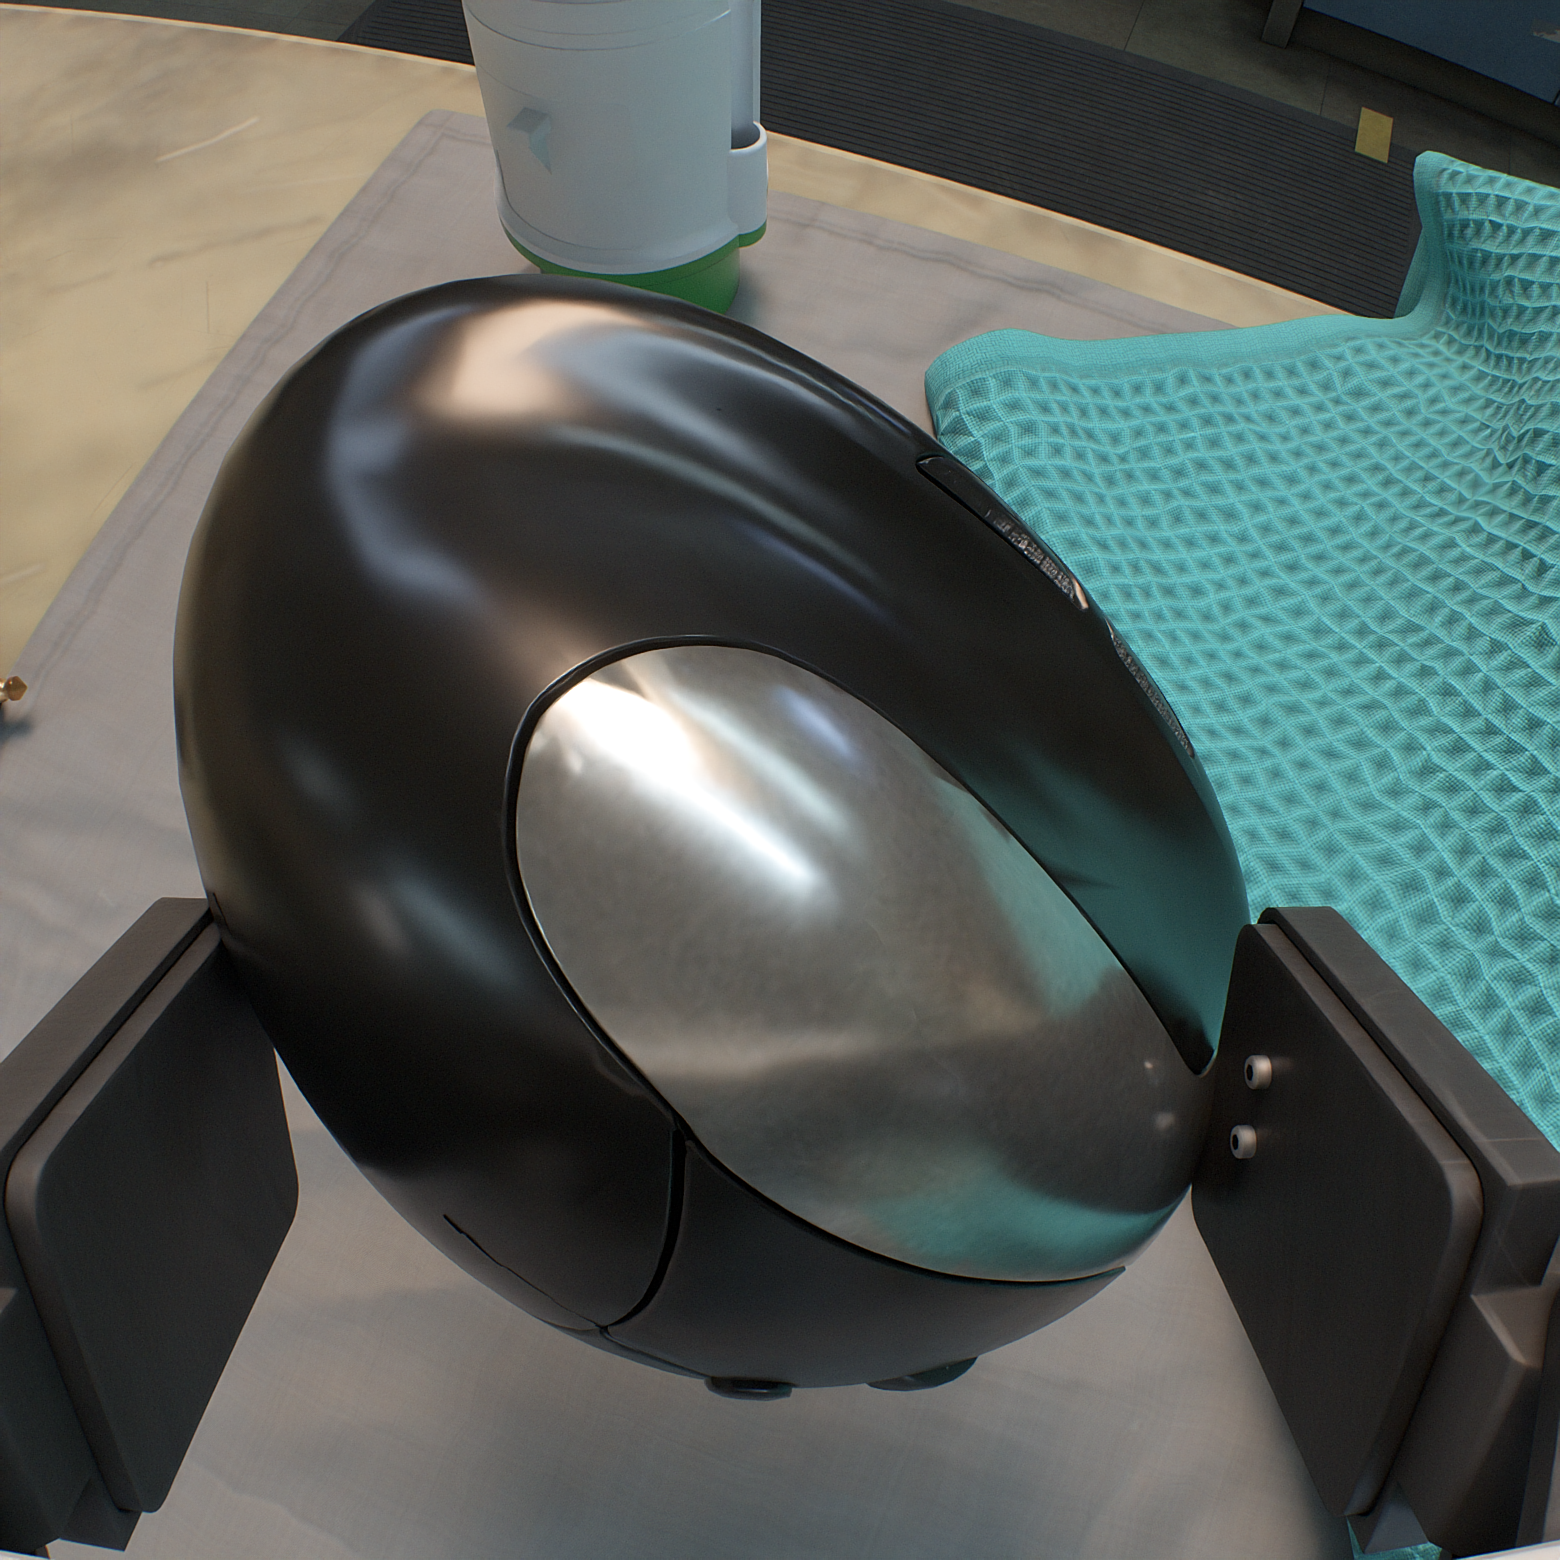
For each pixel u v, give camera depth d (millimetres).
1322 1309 80
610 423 90
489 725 70
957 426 252
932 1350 88
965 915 72
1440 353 264
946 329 275
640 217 231
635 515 84
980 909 73
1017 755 92
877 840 70
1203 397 262
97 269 286
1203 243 1535
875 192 294
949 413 254
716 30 200
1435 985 180
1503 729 194
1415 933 185
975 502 98
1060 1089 76
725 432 92
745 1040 66
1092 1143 79
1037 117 1628
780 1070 66
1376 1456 71
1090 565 233
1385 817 199
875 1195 71
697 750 69
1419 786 199
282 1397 187
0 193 300
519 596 74
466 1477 183
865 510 95
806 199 291
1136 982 87
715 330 93
